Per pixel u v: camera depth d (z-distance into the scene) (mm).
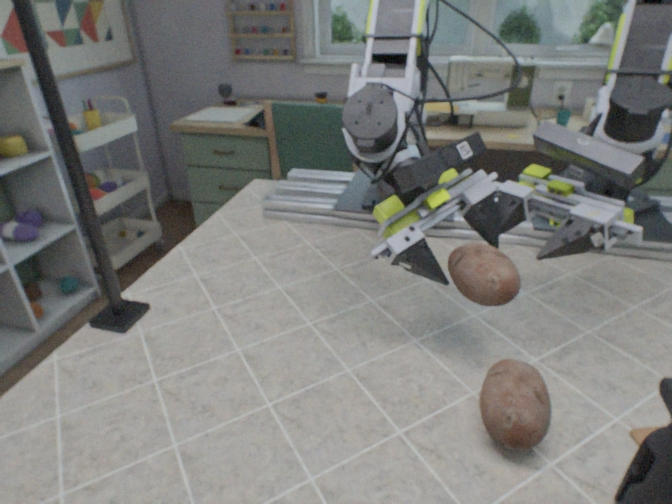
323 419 496
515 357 573
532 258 780
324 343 603
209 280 741
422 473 438
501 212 588
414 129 508
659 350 578
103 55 2575
